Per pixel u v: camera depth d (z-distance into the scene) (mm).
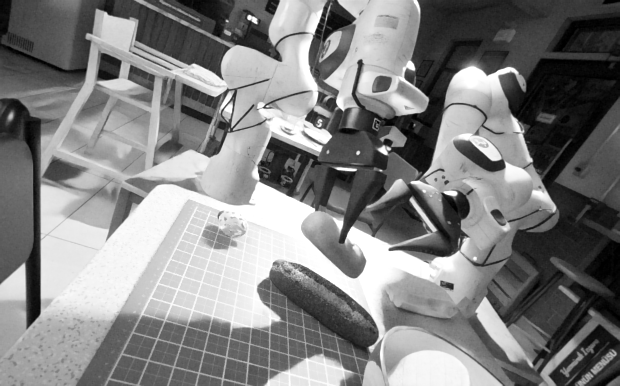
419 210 562
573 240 2482
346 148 455
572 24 3299
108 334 318
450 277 914
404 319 582
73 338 303
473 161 620
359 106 441
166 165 917
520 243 2875
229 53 771
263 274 510
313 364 397
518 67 3667
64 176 1740
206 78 1697
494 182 591
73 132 2201
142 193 753
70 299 336
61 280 1194
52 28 2965
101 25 1417
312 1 793
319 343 433
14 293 1077
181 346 341
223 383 326
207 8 7719
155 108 1547
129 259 419
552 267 2552
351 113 451
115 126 2586
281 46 812
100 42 1415
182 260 457
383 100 422
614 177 2380
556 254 2559
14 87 2400
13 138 401
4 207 410
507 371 800
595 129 2631
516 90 863
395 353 423
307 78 806
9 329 976
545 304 2501
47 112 2287
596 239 2342
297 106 810
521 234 2897
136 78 3501
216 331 377
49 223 1408
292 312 463
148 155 1607
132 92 1663
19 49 3003
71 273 1239
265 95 797
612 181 2382
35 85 2596
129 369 298
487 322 943
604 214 2353
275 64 788
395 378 371
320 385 375
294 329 435
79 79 3173
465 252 901
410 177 1837
